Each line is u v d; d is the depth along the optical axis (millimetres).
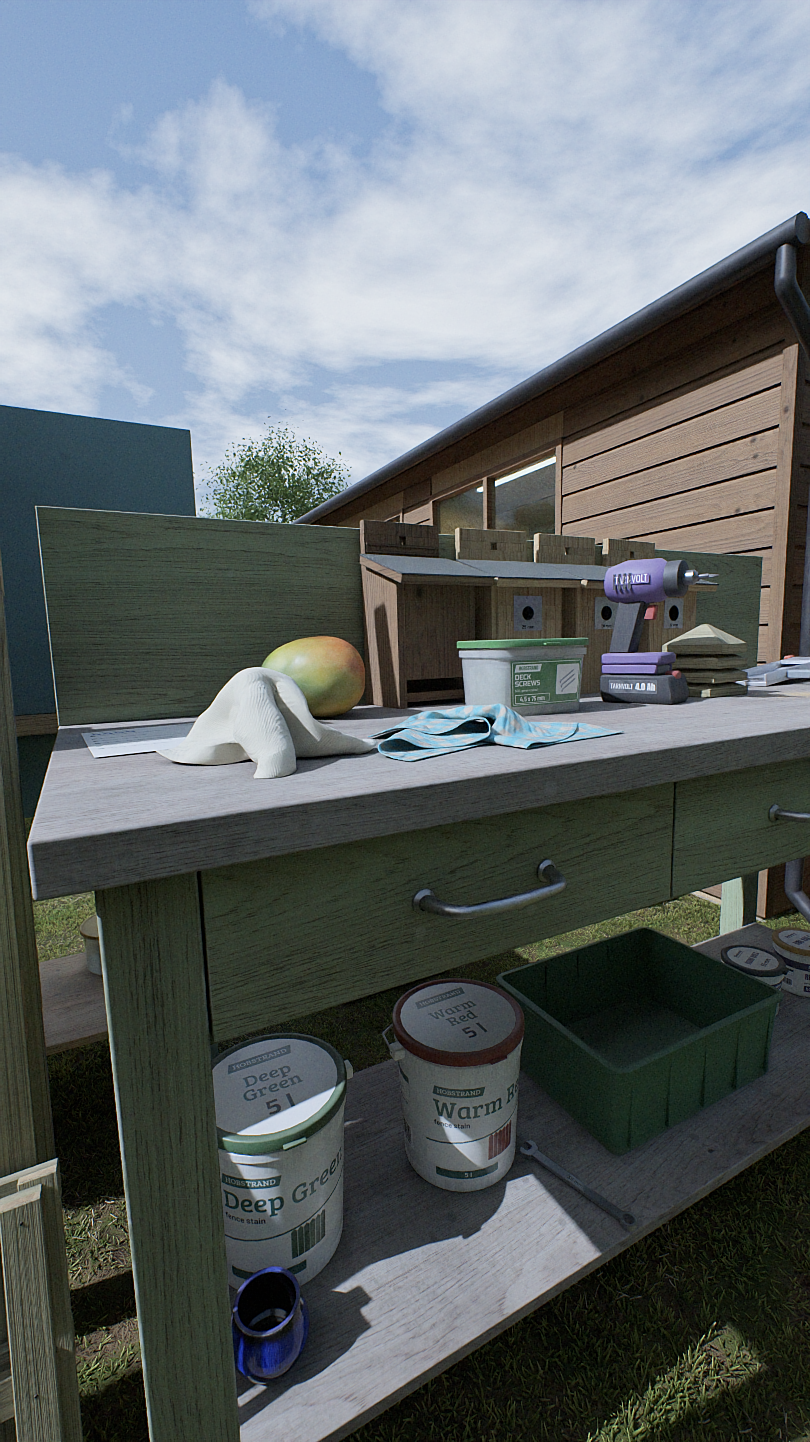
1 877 602
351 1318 688
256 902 428
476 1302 701
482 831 514
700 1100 969
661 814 618
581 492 2615
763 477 1928
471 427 2941
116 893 384
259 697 516
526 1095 1018
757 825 698
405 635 957
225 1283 449
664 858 628
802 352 1812
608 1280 920
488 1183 846
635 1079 878
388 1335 670
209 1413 455
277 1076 774
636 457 2344
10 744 659
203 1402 451
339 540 1021
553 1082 1000
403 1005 919
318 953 455
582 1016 1211
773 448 1892
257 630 974
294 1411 605
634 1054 1104
